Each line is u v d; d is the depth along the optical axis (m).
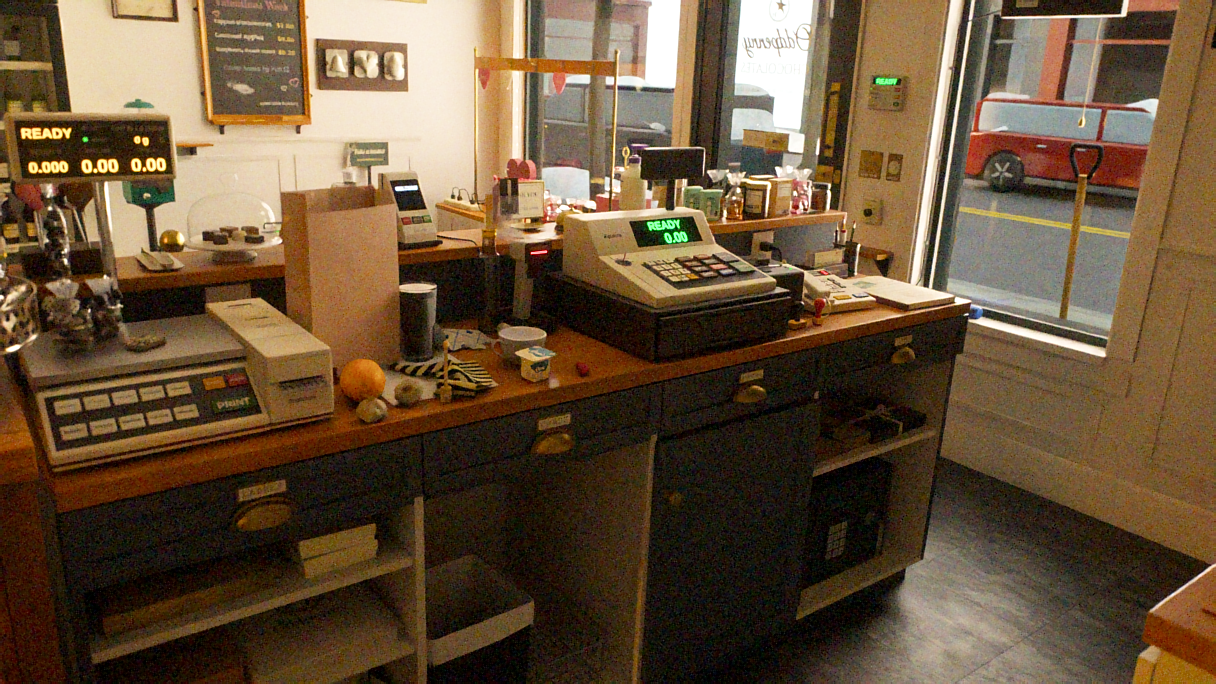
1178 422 3.024
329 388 1.459
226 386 1.420
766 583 2.265
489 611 2.032
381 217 1.667
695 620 2.130
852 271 2.787
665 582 2.017
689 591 2.089
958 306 2.462
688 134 4.716
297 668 1.573
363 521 1.599
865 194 3.901
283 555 1.613
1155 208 2.973
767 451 2.131
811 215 2.698
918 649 2.476
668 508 1.960
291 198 1.577
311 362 1.429
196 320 1.606
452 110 6.018
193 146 5.048
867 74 3.807
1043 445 3.416
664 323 1.822
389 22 5.612
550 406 1.692
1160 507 3.097
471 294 2.090
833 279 2.440
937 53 3.519
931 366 2.608
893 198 3.791
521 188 3.311
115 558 1.281
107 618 1.355
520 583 2.462
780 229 2.674
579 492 2.154
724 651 2.218
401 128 5.835
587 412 1.748
